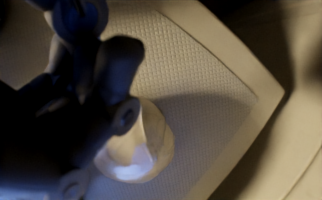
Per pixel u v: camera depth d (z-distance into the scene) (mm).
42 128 53
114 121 51
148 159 130
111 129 51
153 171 139
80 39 58
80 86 60
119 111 51
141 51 50
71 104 59
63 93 64
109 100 50
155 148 133
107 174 136
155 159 133
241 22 563
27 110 58
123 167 127
